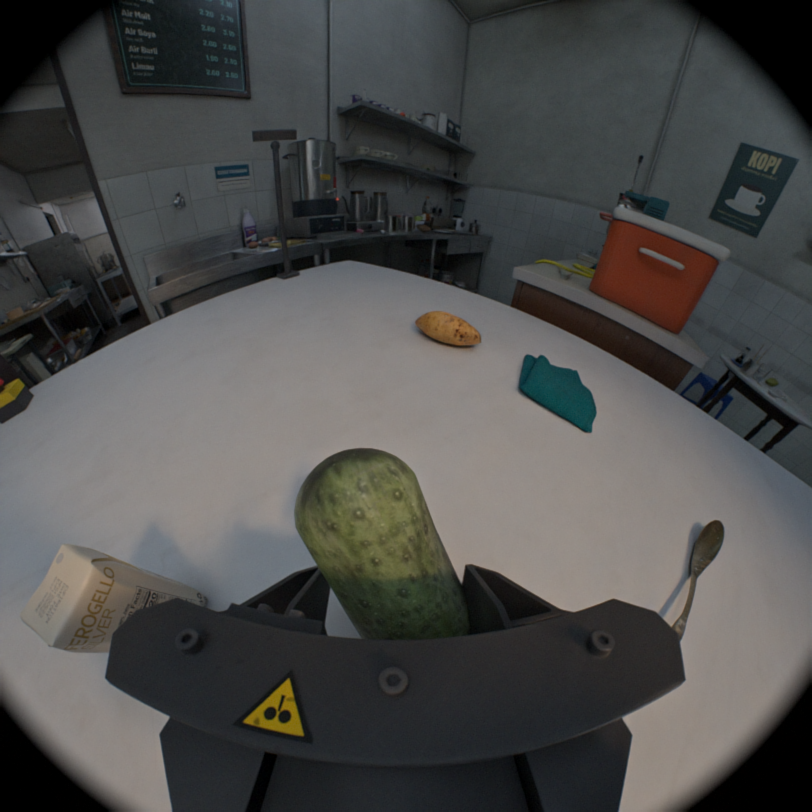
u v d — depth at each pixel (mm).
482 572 88
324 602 85
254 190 1061
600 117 965
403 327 436
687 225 998
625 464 229
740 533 137
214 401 276
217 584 132
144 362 343
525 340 439
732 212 707
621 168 1117
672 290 347
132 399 268
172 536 150
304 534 78
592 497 200
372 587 71
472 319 488
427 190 2018
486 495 207
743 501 167
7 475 128
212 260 1073
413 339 405
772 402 557
